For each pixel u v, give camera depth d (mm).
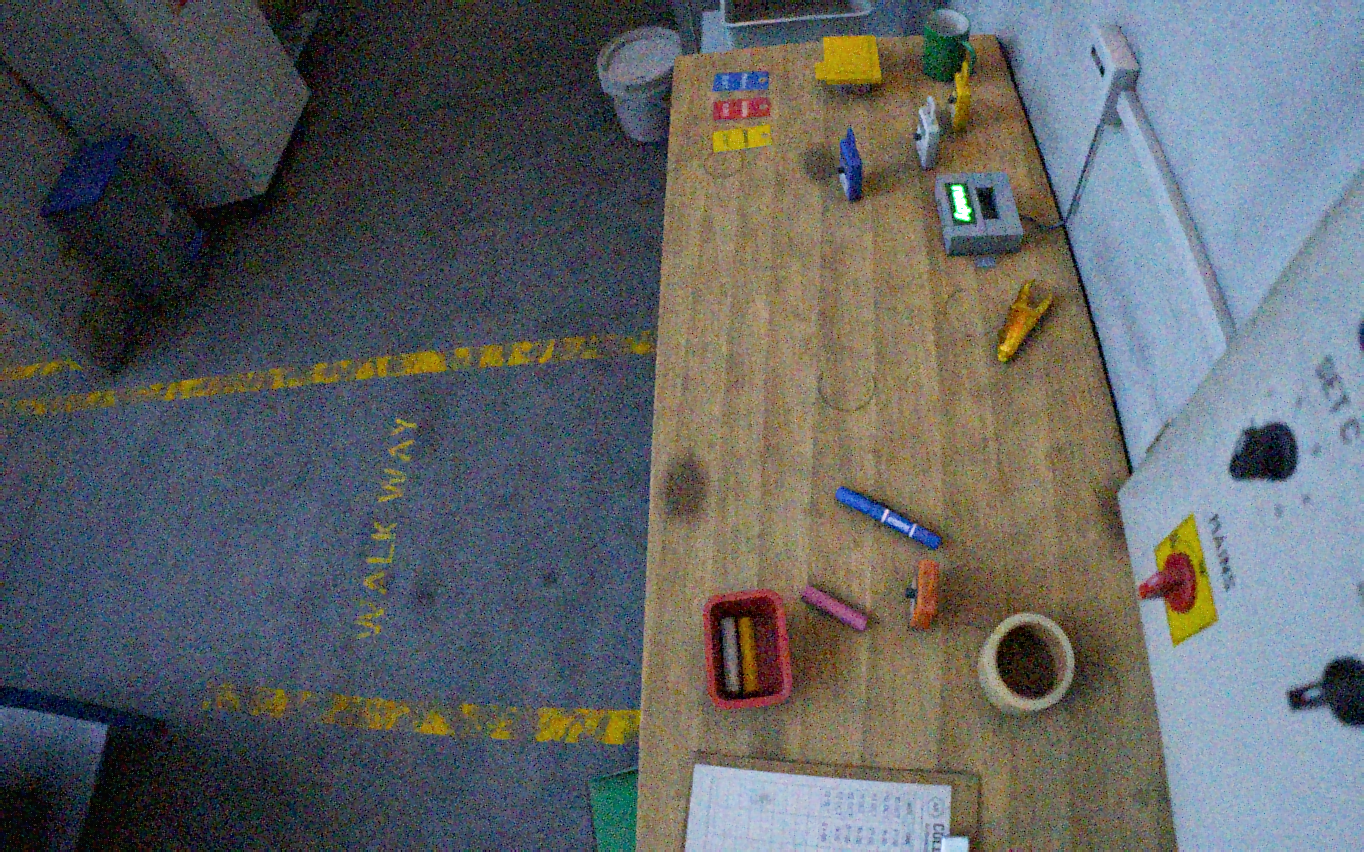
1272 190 541
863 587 863
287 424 2229
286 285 2522
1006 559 849
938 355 984
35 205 2168
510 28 3026
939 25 1203
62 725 1697
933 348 990
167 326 2560
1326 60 460
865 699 805
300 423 2222
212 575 2024
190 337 2504
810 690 819
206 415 2312
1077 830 704
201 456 2236
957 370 970
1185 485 475
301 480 2124
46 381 2567
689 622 875
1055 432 909
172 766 1770
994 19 1285
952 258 1051
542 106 2721
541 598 1849
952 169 1128
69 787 1615
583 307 2240
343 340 2346
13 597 2111
